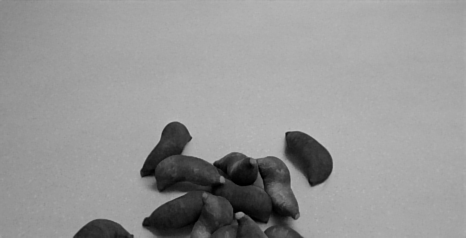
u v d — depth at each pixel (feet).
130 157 3.622
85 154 3.623
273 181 3.285
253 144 3.787
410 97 4.313
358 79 4.469
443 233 3.291
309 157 3.472
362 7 5.427
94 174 3.488
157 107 4.046
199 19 5.091
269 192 3.258
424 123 4.073
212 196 2.925
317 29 5.061
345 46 4.854
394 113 4.146
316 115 4.076
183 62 4.526
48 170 3.497
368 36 5.004
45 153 3.613
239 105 4.119
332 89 4.344
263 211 3.126
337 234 3.226
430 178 3.635
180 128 3.547
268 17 5.190
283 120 4.009
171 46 4.705
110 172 3.508
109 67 4.408
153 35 4.826
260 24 5.081
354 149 3.807
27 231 3.133
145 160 3.467
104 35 4.775
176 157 3.294
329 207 3.382
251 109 4.089
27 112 3.922
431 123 4.077
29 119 3.865
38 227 3.156
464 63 4.722
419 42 4.959
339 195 3.464
